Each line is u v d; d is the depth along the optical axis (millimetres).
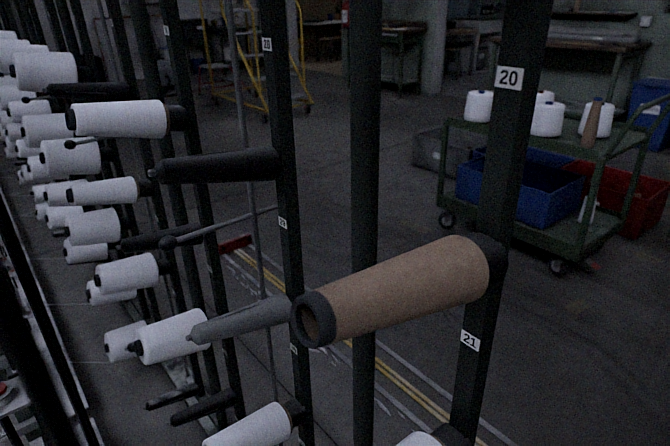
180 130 918
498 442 1604
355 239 575
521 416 1698
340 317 295
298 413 893
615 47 4044
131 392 1842
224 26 8667
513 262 2628
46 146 1412
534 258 2660
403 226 3049
